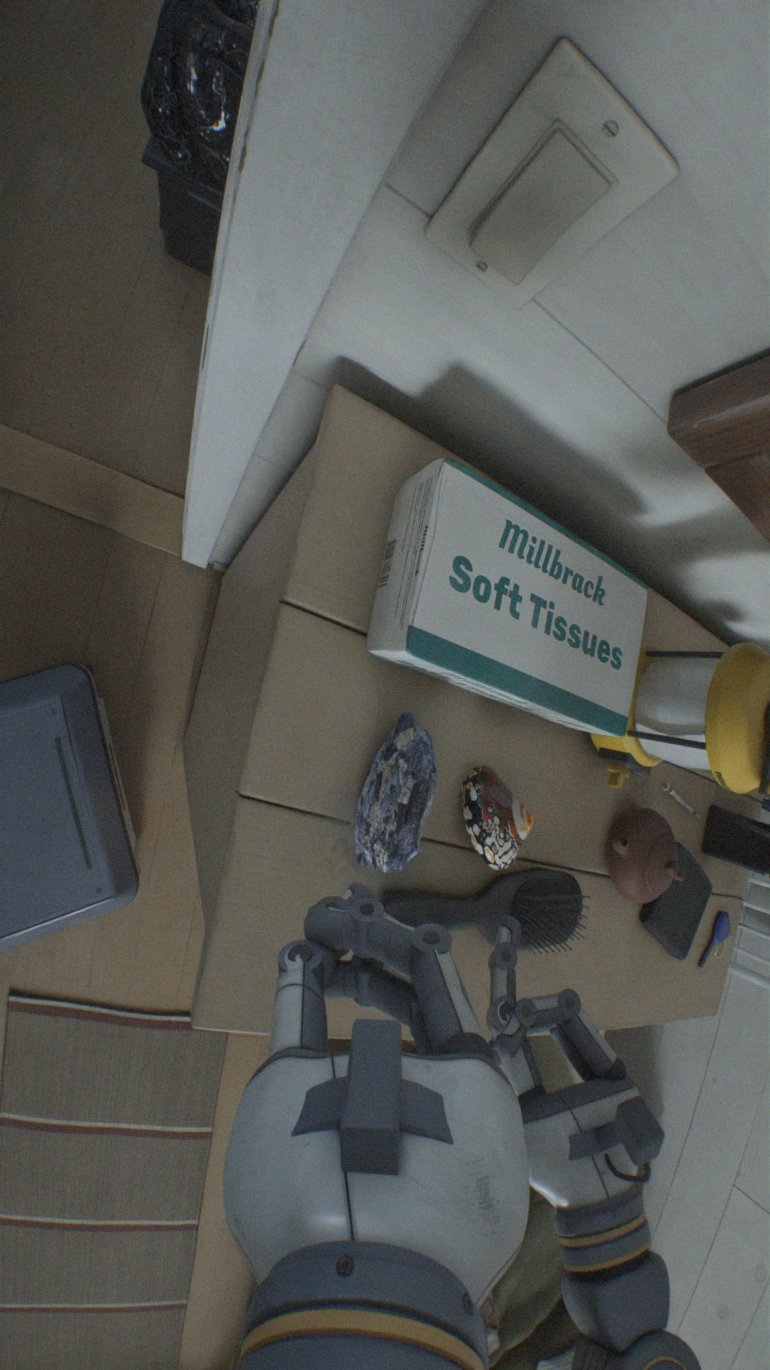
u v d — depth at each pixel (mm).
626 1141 238
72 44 1058
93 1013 1215
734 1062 1376
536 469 438
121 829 1069
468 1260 100
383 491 386
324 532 367
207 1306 1361
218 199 974
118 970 1249
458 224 231
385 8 140
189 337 1263
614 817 511
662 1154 1489
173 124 805
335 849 381
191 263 1230
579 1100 287
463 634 337
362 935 213
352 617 379
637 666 432
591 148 174
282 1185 111
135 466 1226
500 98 173
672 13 123
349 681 380
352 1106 111
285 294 299
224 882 346
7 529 1105
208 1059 1348
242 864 351
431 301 295
